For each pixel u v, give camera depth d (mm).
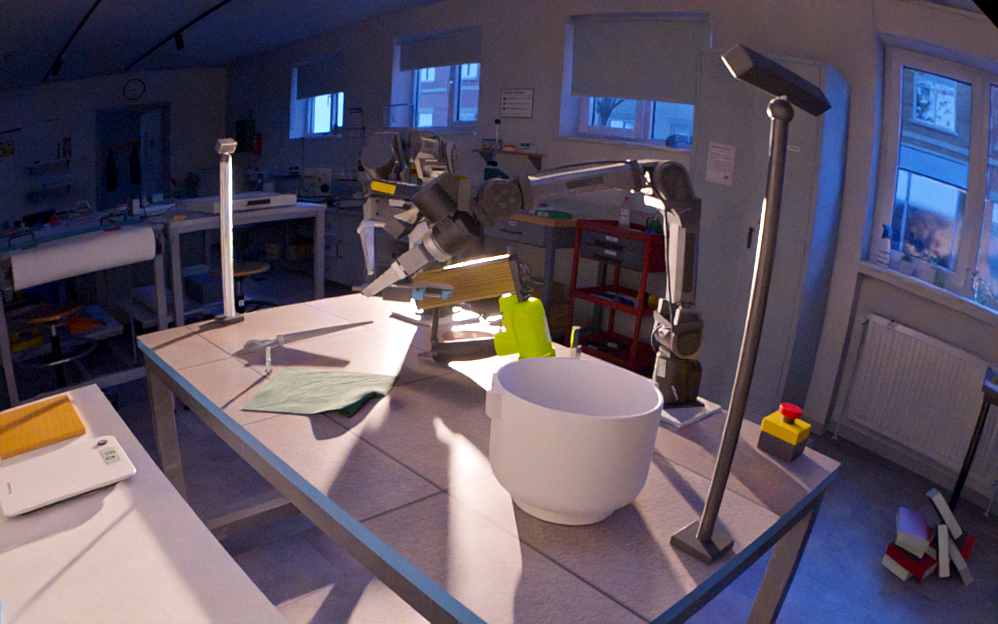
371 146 984
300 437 937
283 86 6020
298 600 1813
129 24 3752
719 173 2631
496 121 3542
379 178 1018
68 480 844
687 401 1113
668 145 3284
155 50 5049
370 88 4984
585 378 834
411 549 707
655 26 2940
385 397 1083
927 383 2523
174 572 709
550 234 3363
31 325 3217
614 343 3671
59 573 686
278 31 4982
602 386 829
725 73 2361
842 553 2114
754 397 2917
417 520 758
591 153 3635
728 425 649
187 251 4166
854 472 2733
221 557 741
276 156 6540
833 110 2139
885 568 2029
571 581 668
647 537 746
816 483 893
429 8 4116
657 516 788
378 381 1144
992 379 1918
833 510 2395
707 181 2699
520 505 786
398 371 1198
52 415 1062
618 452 682
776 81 439
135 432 2734
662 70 3058
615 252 3162
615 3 3006
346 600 1827
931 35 1693
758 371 2856
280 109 6199
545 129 3824
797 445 943
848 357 2948
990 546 2172
